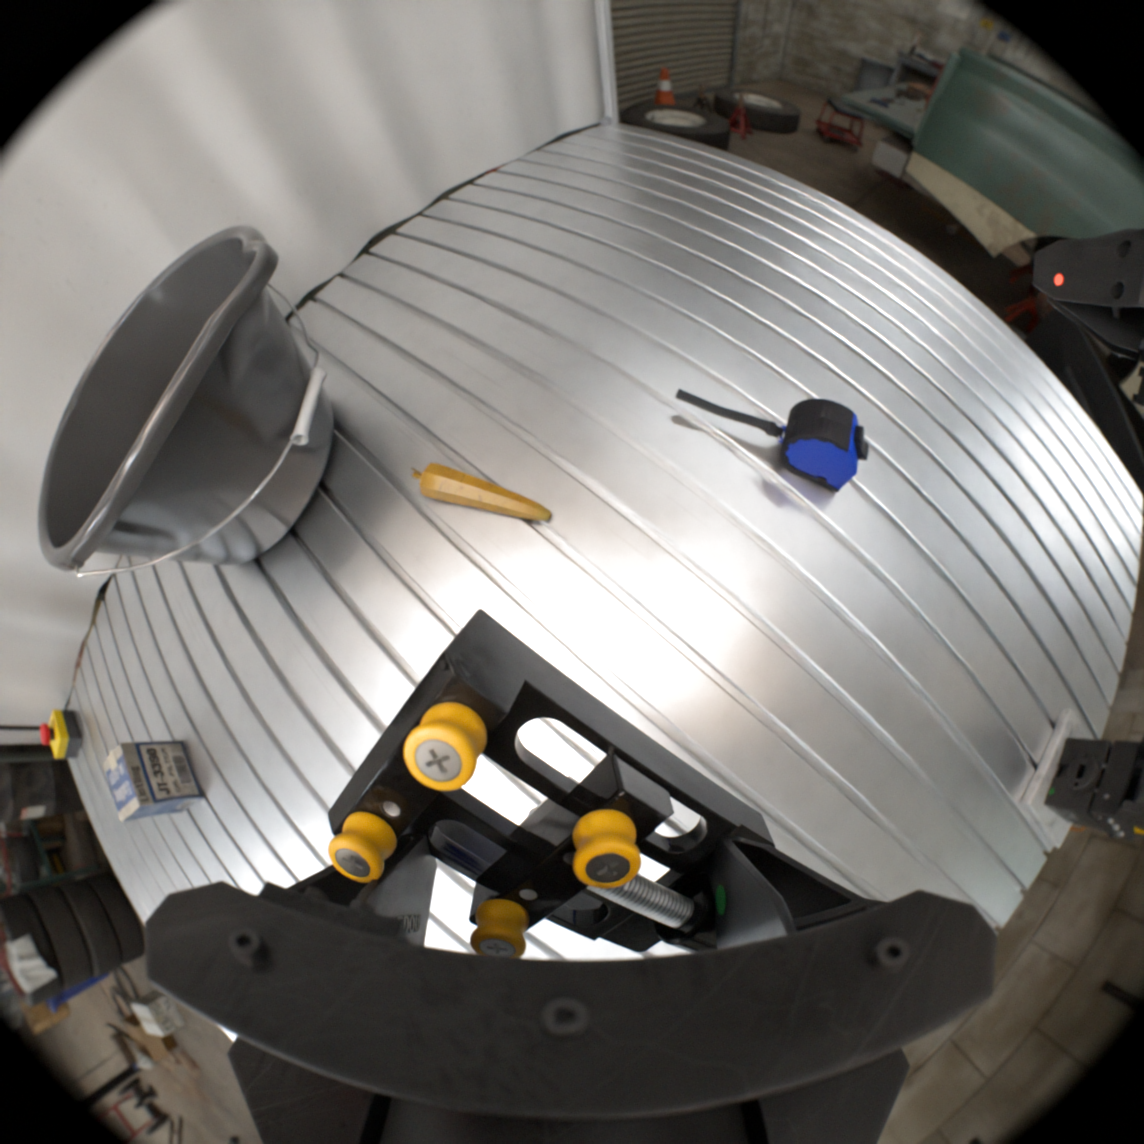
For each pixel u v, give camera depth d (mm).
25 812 806
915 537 339
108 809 379
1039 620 297
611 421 395
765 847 88
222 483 269
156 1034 814
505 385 416
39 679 359
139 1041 773
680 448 381
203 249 235
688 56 1628
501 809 336
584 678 351
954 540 332
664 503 373
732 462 374
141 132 129
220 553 336
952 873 260
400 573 400
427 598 392
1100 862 430
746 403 397
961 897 258
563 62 388
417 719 79
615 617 358
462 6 213
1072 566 298
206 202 261
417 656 370
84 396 238
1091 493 306
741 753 325
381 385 437
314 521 411
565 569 371
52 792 998
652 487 377
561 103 482
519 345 425
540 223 487
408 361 441
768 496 364
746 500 365
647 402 394
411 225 514
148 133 136
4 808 683
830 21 1268
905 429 364
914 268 408
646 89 1846
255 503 321
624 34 1270
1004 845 252
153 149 154
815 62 1819
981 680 301
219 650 402
